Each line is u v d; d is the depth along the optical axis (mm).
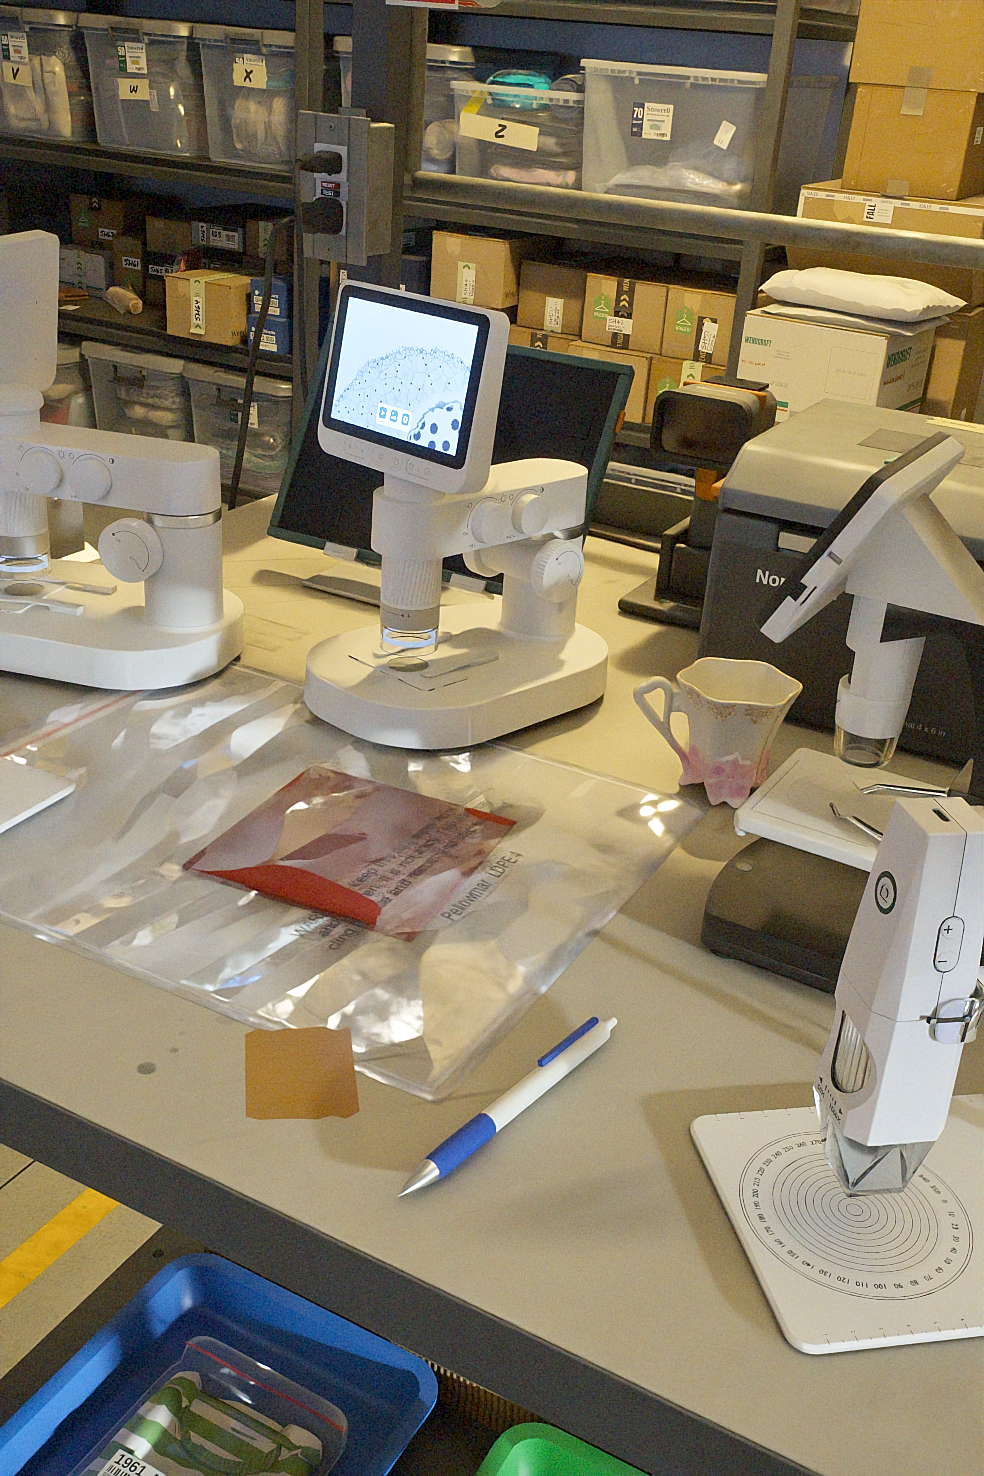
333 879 725
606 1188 549
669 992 665
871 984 485
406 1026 628
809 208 3290
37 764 820
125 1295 1346
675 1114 590
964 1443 460
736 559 918
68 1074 586
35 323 936
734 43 3835
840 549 591
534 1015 643
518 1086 582
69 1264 1657
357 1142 562
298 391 3983
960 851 462
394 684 876
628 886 746
